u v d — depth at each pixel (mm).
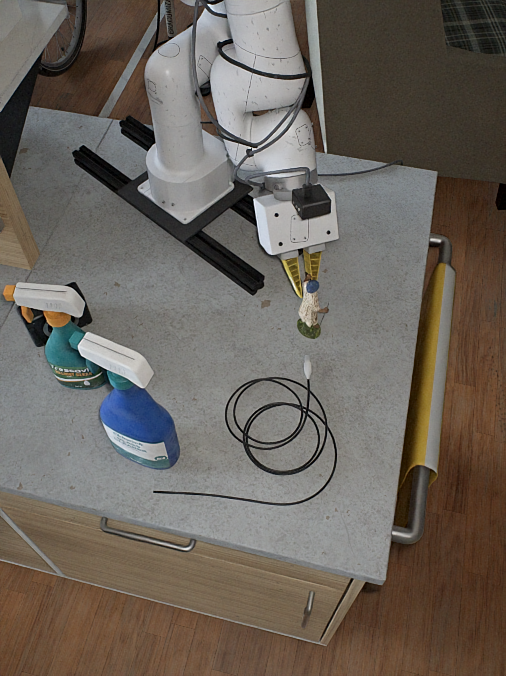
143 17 3119
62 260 1176
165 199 1165
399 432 991
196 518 922
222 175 1171
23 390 1034
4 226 1069
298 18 3106
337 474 956
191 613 1681
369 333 1088
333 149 2201
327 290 1136
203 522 919
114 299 1129
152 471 960
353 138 2166
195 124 1068
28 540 1377
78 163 1296
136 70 2898
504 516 1812
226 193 1210
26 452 977
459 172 2262
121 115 2734
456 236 2364
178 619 1674
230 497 934
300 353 1068
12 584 1722
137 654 1630
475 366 2071
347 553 895
